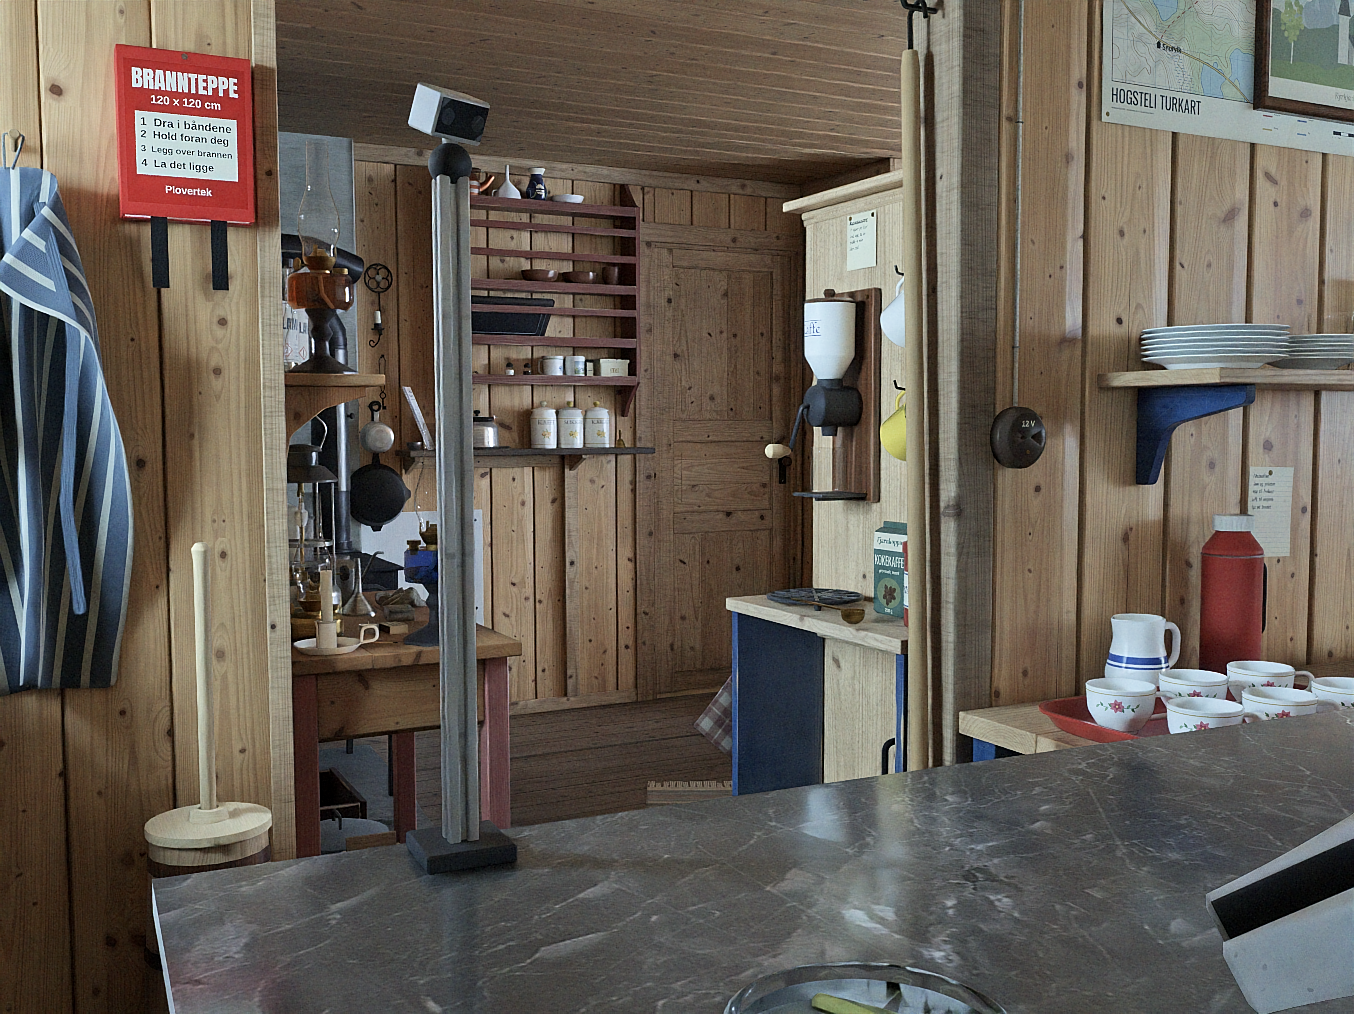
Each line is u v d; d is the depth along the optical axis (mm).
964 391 1710
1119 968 673
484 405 5035
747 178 5457
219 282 2069
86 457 2025
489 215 4995
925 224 1748
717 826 912
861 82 3923
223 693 2150
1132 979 660
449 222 814
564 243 5143
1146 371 1734
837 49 3573
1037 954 691
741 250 5512
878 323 2172
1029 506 1776
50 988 2058
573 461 5132
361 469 4730
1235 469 1962
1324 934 256
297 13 3243
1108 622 1857
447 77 3848
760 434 5627
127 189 1996
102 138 2016
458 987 653
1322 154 2017
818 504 2369
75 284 1937
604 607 5321
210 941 713
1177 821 920
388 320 4842
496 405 5055
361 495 4706
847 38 3473
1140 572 1880
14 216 1928
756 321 5593
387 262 4827
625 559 5352
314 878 811
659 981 659
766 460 5665
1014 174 1728
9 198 1928
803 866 829
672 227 5338
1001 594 1762
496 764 2432
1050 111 1750
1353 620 2107
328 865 835
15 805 2018
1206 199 1895
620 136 4648
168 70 2012
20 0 1956
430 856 816
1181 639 1928
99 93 2010
